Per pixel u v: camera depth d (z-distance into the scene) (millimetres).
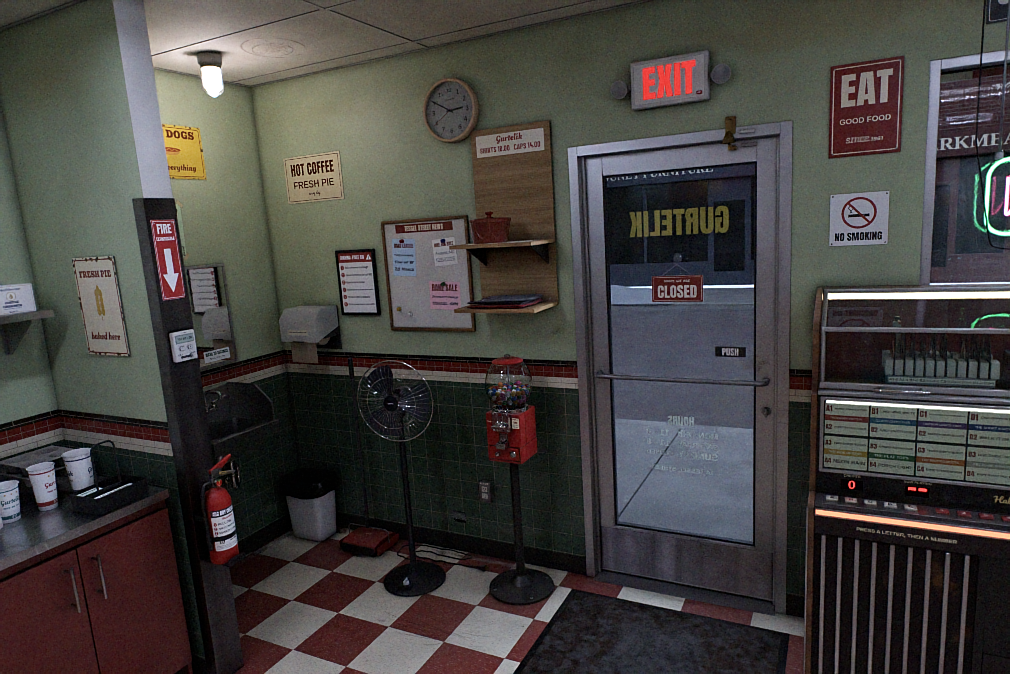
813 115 2565
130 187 2425
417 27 2920
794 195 2648
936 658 2186
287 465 4161
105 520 2374
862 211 2547
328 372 3972
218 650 2746
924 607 2161
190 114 3485
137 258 2483
